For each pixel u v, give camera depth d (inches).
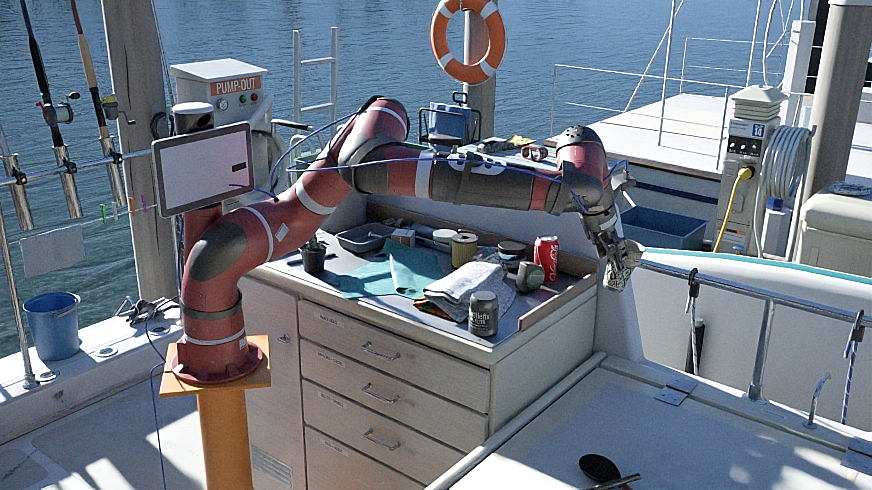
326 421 85.57
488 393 70.12
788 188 155.62
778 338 91.71
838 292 86.80
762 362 75.32
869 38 155.52
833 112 160.51
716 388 79.20
